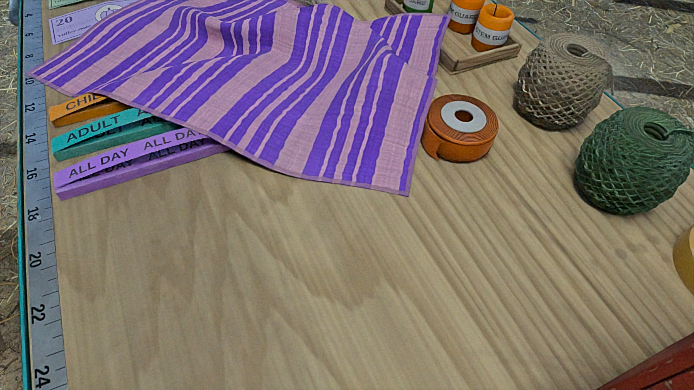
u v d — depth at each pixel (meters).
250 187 0.412
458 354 0.326
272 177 0.421
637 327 0.346
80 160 0.420
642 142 0.360
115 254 0.360
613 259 0.385
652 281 0.373
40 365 0.301
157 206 0.392
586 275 0.373
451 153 0.435
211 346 0.319
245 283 0.352
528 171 0.445
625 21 2.241
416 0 0.580
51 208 0.383
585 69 0.423
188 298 0.341
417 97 0.435
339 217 0.397
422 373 0.316
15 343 1.069
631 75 1.939
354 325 0.335
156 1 0.600
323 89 0.478
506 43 0.571
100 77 0.496
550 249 0.388
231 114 0.434
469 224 0.400
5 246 1.235
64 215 0.381
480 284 0.363
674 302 0.361
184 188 0.407
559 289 0.364
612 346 0.335
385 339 0.330
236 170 0.424
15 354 1.053
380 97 0.435
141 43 0.541
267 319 0.334
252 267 0.361
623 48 2.075
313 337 0.328
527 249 0.387
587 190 0.411
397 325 0.337
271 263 0.364
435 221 0.400
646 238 0.401
